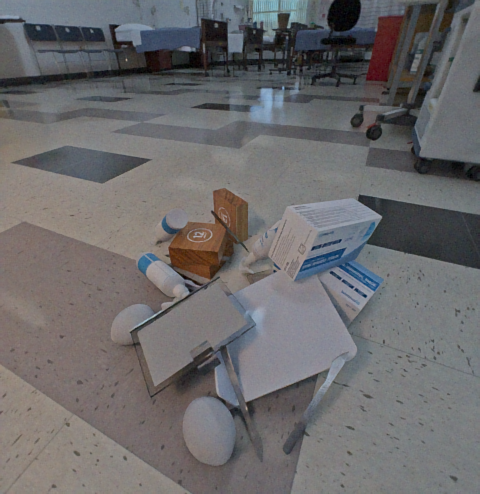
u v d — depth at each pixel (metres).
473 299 0.545
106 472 0.325
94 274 0.616
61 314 0.522
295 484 0.315
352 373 0.423
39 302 0.548
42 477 0.321
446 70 1.007
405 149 1.352
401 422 0.366
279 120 1.911
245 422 0.368
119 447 0.345
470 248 0.683
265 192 0.958
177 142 1.483
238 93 3.097
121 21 5.583
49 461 0.334
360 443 0.347
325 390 0.340
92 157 1.294
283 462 0.332
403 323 0.499
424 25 2.978
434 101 1.012
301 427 0.339
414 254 0.666
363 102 2.527
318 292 0.434
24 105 2.585
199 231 0.619
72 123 1.913
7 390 0.405
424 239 0.717
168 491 0.310
